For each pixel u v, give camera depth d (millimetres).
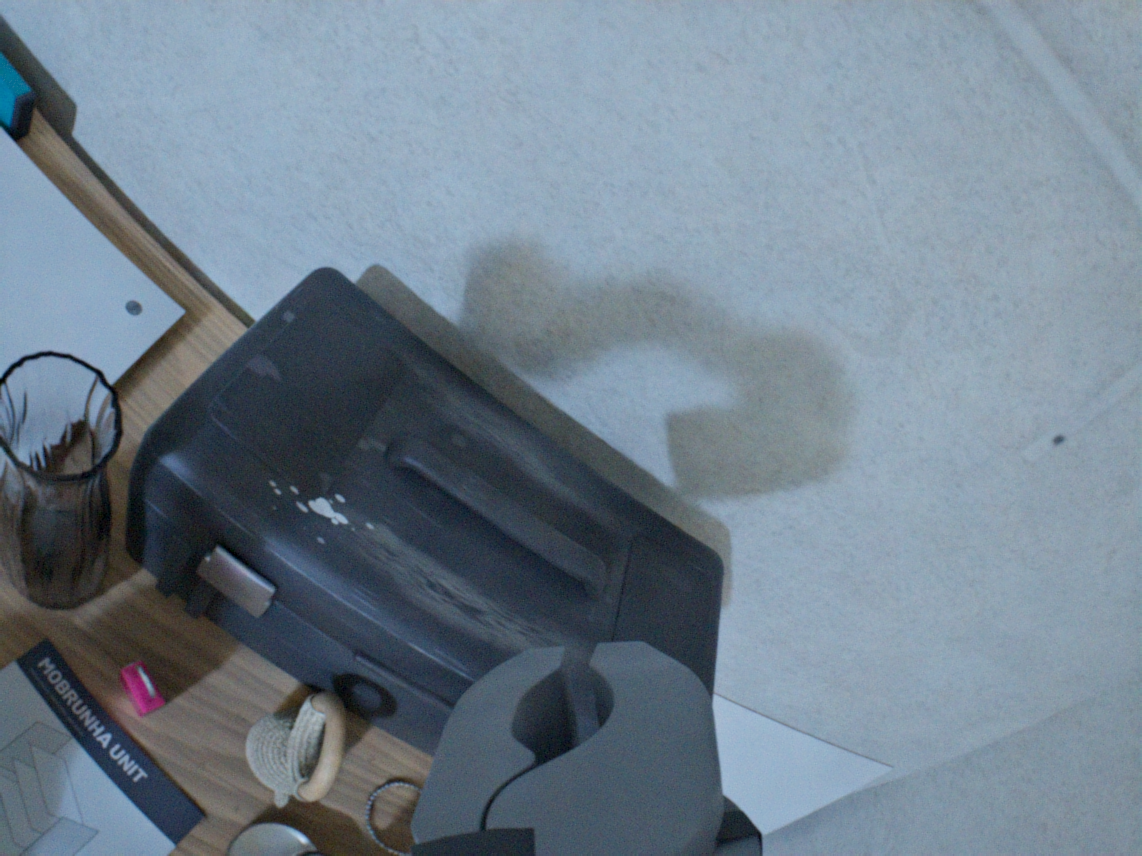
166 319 460
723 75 430
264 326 366
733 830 106
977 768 779
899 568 616
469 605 341
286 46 446
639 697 149
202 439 289
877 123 433
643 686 155
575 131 456
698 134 449
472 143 467
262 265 534
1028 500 565
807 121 438
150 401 422
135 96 475
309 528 304
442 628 318
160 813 233
